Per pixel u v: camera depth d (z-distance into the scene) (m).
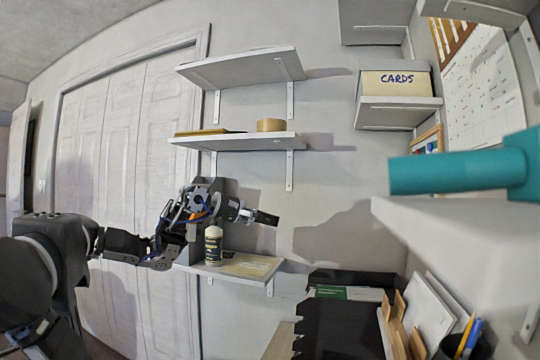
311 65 0.899
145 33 1.251
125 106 1.309
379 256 0.781
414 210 0.097
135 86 1.279
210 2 1.094
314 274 0.836
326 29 0.881
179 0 1.176
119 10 1.250
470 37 0.283
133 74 1.296
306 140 0.896
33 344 0.158
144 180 1.208
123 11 1.269
